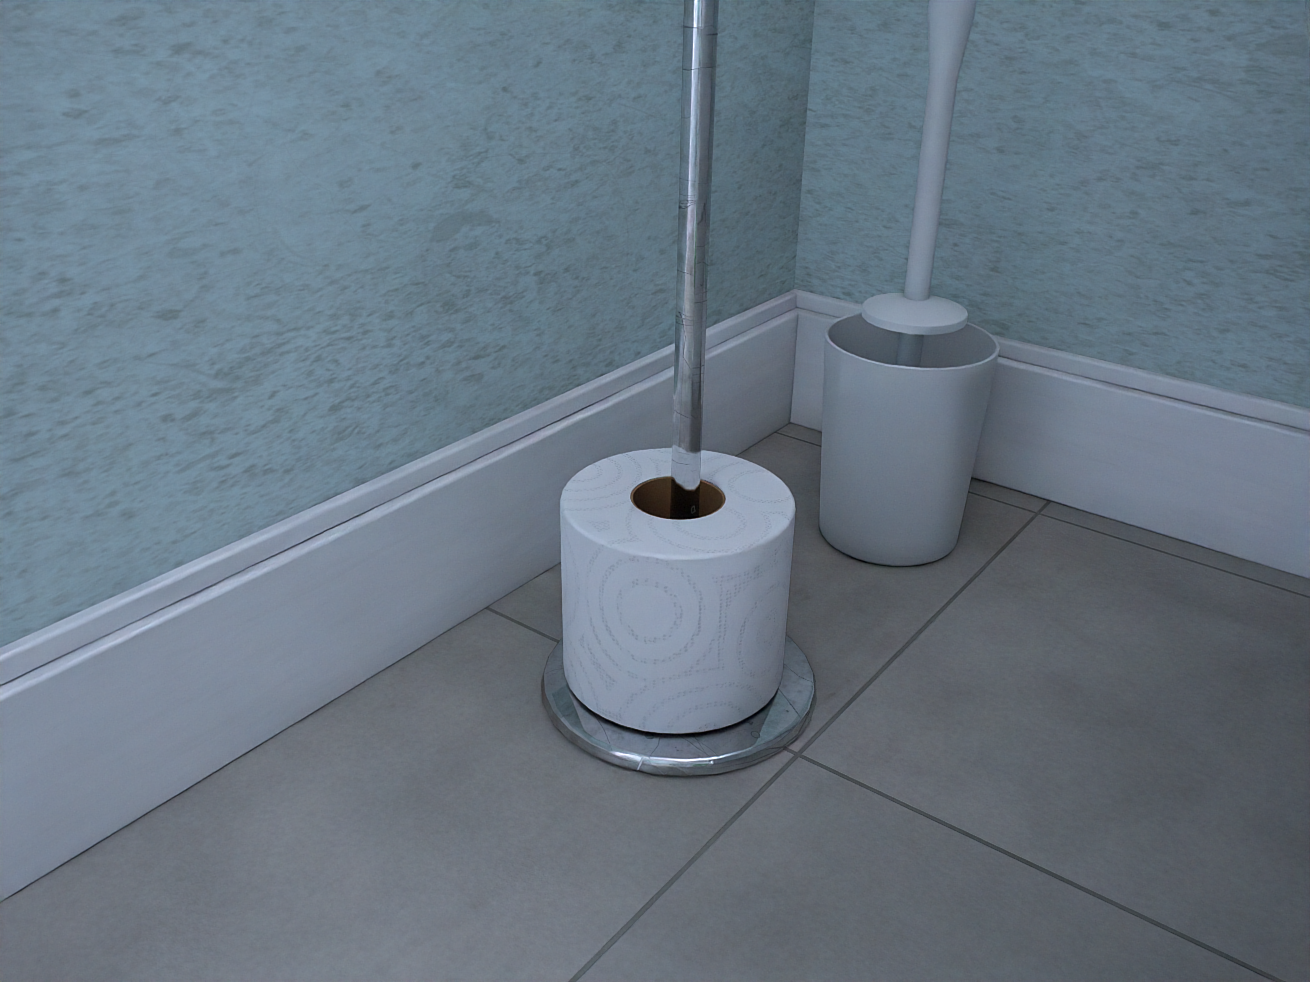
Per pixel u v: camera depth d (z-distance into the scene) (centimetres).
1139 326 72.5
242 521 52.2
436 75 53.7
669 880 48.2
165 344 46.6
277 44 46.8
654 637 52.3
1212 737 57.1
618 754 53.9
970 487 80.4
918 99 75.8
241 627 52.0
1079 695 59.9
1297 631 65.5
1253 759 55.7
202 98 44.9
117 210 43.5
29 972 43.5
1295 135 63.9
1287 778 54.6
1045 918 46.8
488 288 60.5
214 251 47.2
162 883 47.4
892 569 70.5
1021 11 70.1
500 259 60.6
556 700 57.1
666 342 75.1
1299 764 55.5
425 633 62.2
